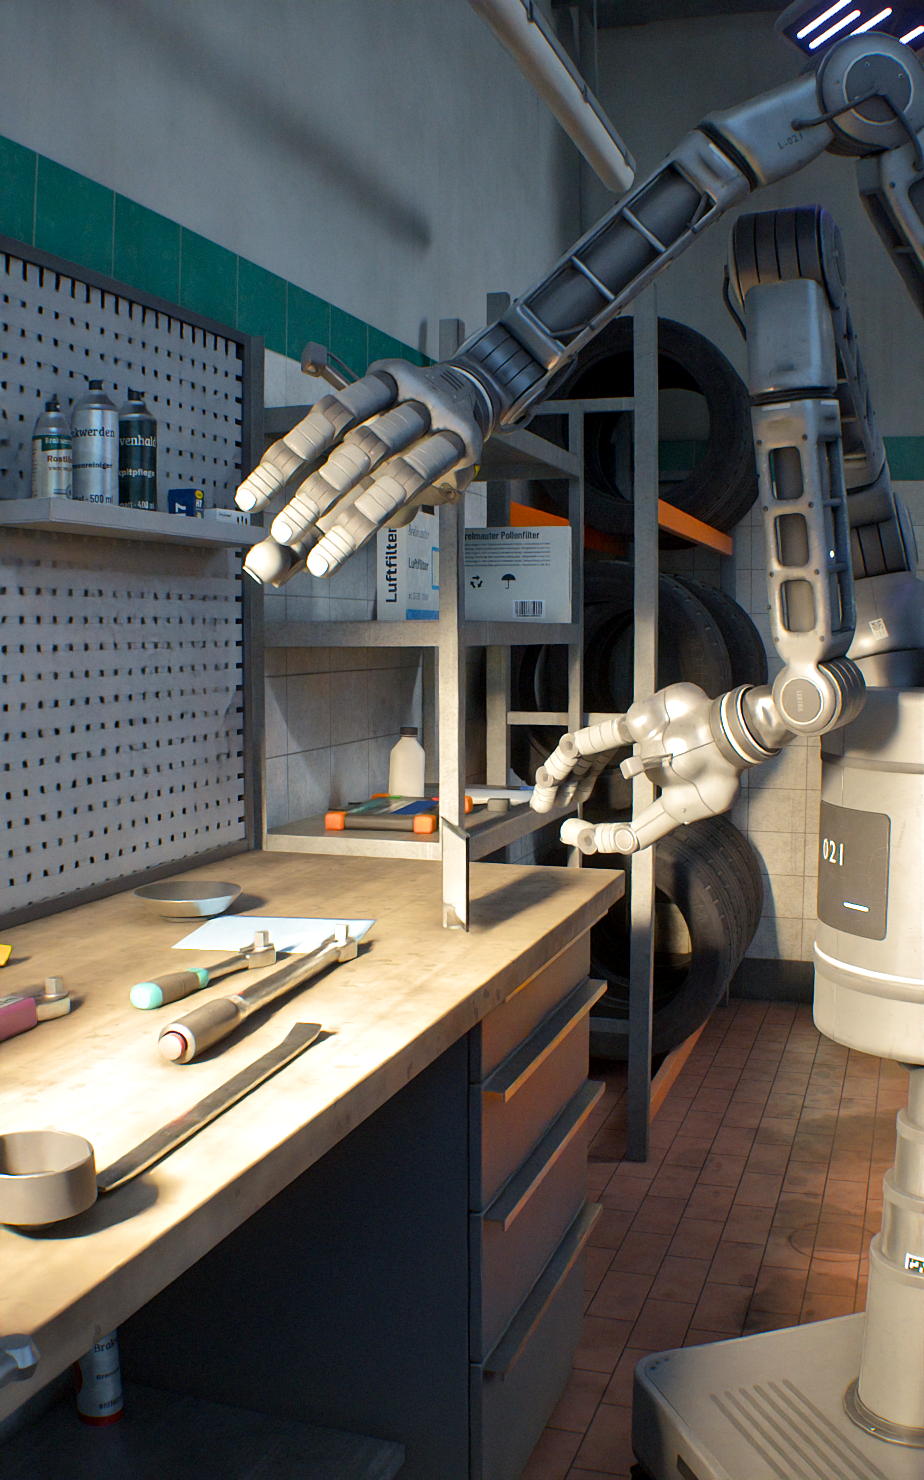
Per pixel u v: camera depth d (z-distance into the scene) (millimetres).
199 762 2206
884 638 1602
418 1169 1686
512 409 1253
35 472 1684
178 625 2126
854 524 1646
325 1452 1706
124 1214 860
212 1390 1822
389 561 2405
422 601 2496
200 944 1649
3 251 1641
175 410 2085
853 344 1438
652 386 3084
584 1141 2200
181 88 2089
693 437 4635
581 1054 2155
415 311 3157
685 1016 3717
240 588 2320
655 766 1431
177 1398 1828
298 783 2623
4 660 1706
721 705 1421
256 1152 977
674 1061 3677
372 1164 1705
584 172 4660
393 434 1042
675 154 1186
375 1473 1659
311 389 2613
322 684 2716
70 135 1811
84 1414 1738
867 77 1137
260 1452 1700
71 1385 1892
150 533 1871
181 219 2123
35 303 1721
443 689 2305
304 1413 1777
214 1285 1801
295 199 2518
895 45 1134
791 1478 1504
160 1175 928
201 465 2173
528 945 1653
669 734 1434
